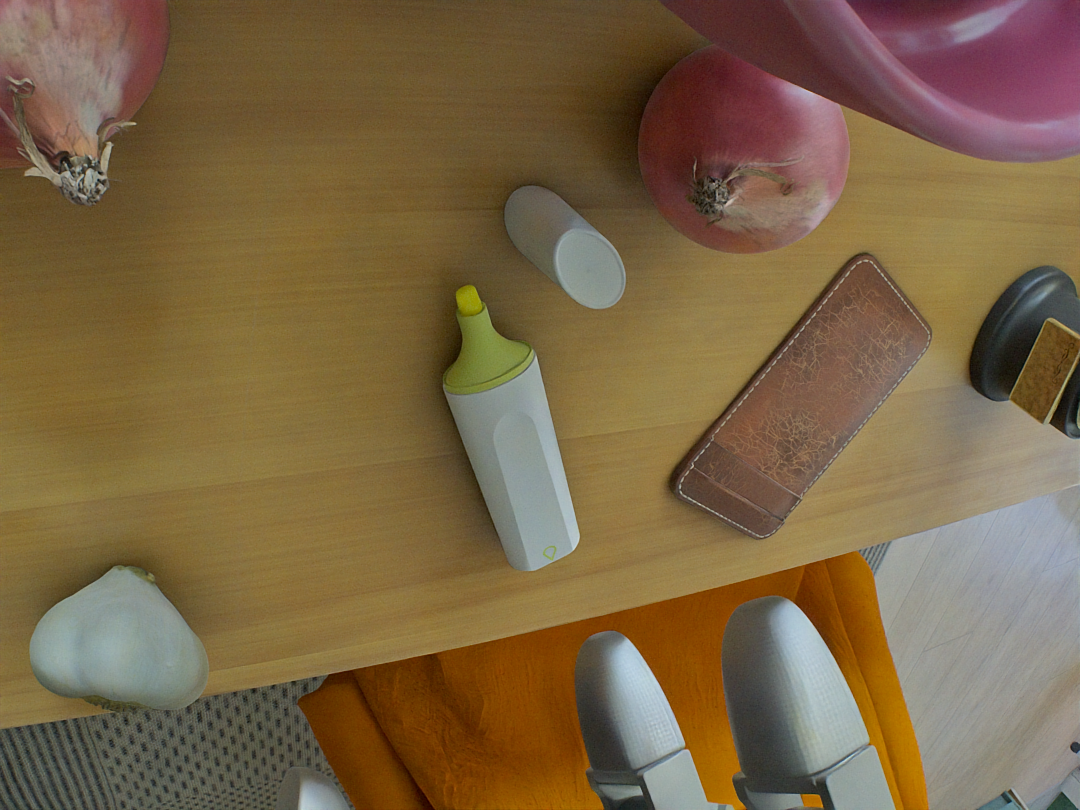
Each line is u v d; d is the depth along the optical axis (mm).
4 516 205
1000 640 2655
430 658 784
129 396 203
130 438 210
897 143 260
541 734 782
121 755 1296
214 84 172
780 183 190
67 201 172
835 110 190
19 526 208
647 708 193
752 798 157
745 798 157
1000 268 319
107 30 122
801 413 309
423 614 289
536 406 239
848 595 923
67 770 1265
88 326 189
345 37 178
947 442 370
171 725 1304
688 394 283
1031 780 4273
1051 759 4214
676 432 291
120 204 178
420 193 207
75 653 198
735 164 188
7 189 165
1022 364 323
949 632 2398
